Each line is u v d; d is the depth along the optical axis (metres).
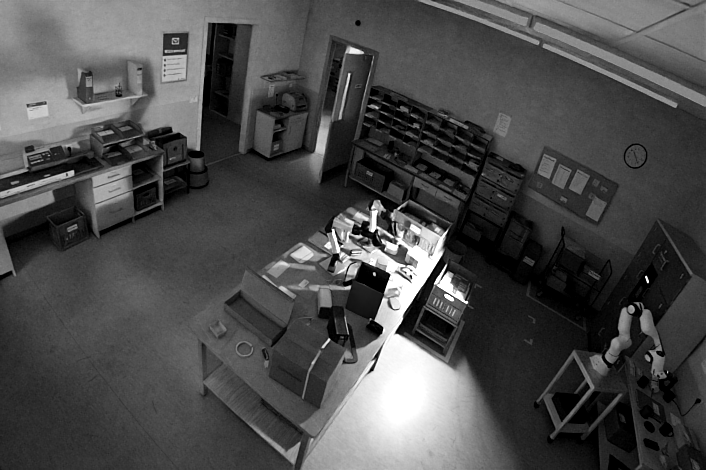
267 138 6.552
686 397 2.910
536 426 3.501
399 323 3.987
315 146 7.548
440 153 6.106
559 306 5.423
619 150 4.670
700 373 2.861
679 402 2.975
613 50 1.793
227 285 4.025
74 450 2.241
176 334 3.319
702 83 1.484
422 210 4.307
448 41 5.468
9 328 2.756
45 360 2.666
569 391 4.004
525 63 4.993
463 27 5.280
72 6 3.182
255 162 6.550
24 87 3.092
